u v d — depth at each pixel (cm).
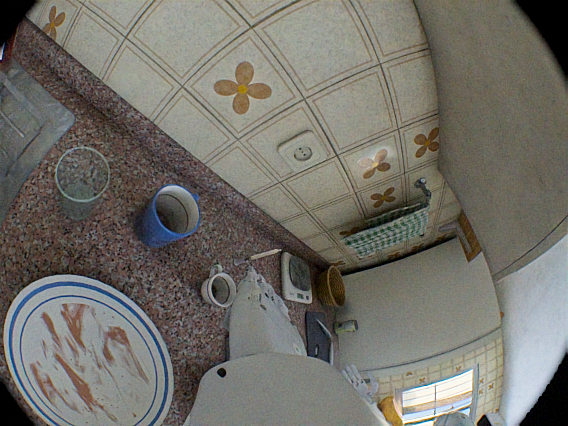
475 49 7.7
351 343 79.6
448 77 17.1
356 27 17.3
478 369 73.3
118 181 25.2
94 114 21.7
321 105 29.4
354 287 94.9
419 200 51.6
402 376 128.2
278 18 17.2
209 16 15.9
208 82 25.1
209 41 19.4
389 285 84.0
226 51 21.1
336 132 33.9
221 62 22.5
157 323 23.1
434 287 68.6
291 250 71.7
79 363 9.3
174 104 27.4
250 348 8.6
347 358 76.1
